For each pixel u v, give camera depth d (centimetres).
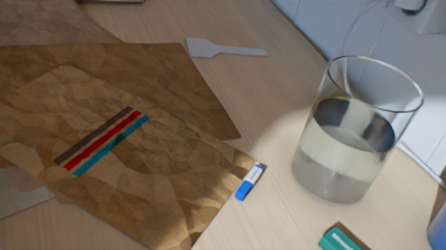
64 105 48.8
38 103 48.2
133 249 37.5
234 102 56.7
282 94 60.4
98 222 38.8
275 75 63.9
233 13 76.9
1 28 58.3
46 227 37.4
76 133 45.9
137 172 43.9
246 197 44.6
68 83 51.9
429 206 49.1
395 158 54.5
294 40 73.7
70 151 43.8
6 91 48.8
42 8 63.4
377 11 62.5
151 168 44.7
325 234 41.3
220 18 74.4
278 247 40.7
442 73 53.8
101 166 43.3
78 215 39.0
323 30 73.8
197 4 76.8
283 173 48.4
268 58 67.3
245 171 47.1
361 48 66.0
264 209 43.9
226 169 46.9
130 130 47.8
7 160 41.5
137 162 44.8
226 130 51.8
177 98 54.3
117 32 64.2
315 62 69.3
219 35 69.7
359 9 65.7
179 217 40.8
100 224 38.7
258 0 83.5
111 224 38.8
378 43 62.9
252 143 51.2
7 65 52.4
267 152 50.5
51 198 39.8
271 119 55.5
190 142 48.7
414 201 49.2
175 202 42.1
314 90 62.9
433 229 44.1
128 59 58.7
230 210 42.9
